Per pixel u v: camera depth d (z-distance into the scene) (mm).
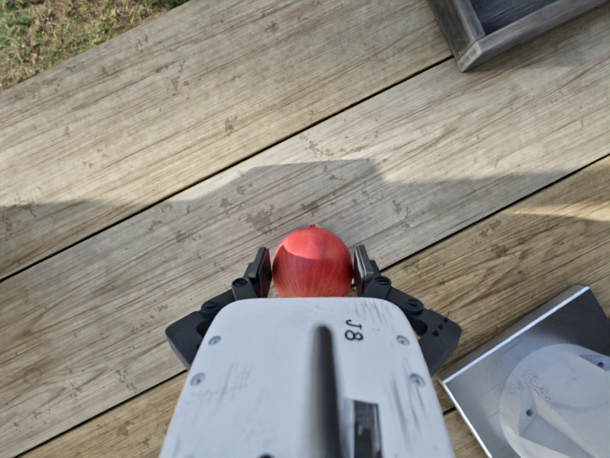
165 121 251
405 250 261
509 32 229
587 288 251
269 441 74
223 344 110
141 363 255
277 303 134
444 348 122
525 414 229
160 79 250
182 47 250
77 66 248
